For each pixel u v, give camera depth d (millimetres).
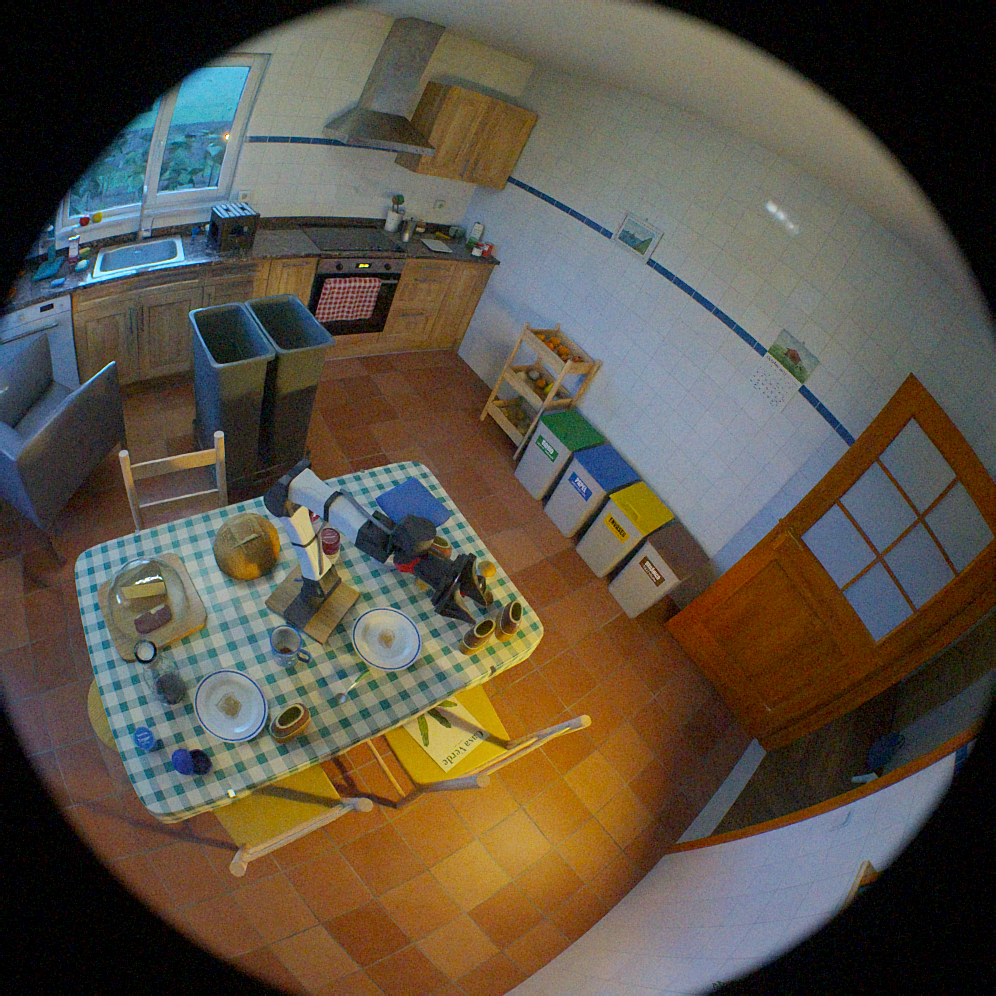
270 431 2051
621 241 2489
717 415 2401
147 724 824
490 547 2643
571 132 2425
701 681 2554
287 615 1165
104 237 1715
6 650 1110
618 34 1008
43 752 980
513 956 1231
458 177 2709
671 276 2346
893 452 1536
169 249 2010
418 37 1664
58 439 1262
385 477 1651
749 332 2117
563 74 2244
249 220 2002
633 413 2813
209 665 1003
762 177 1715
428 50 1782
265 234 2345
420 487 1675
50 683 1180
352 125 1973
